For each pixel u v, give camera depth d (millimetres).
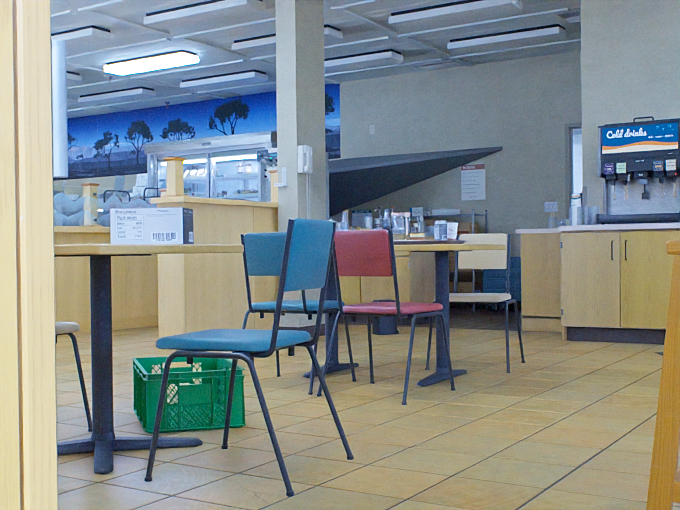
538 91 10563
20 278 316
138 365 3841
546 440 3356
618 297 6732
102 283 3222
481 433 3499
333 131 12100
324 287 3033
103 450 3099
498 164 10844
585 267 6862
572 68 10342
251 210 7299
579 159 16353
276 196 7788
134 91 12176
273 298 7548
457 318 9464
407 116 11497
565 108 10393
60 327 3478
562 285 6960
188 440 3313
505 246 5665
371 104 11779
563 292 6957
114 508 2526
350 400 4315
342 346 6792
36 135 320
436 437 3435
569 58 10360
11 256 309
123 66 10450
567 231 6955
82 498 2635
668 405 2093
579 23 9047
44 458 323
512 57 10610
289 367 5587
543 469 2914
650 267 6604
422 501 2562
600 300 6804
